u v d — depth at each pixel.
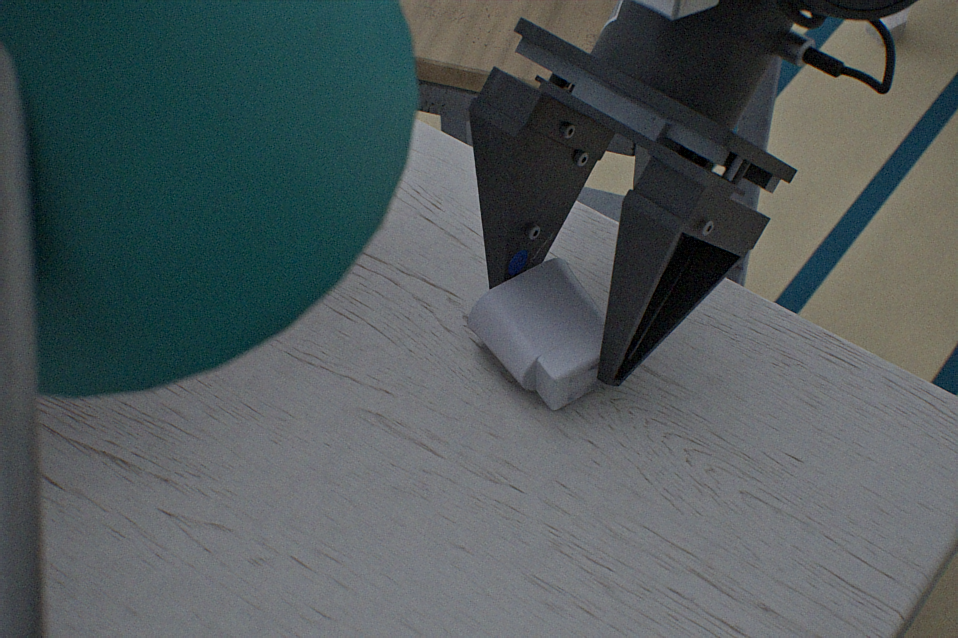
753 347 0.654
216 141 0.260
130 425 0.637
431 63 0.812
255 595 0.588
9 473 0.250
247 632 0.579
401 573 0.592
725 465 0.618
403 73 0.306
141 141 0.255
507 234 0.626
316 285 0.295
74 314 0.273
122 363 0.285
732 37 0.573
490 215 0.628
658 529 0.601
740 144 0.560
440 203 0.708
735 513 0.605
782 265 1.651
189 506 0.613
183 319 0.280
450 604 0.584
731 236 0.594
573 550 0.597
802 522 0.602
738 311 0.666
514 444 0.627
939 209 1.694
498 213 0.624
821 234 1.676
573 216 0.701
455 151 0.728
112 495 0.617
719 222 0.580
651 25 0.577
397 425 0.634
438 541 0.600
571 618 0.579
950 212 1.691
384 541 0.601
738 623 0.576
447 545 0.599
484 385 0.645
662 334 0.625
